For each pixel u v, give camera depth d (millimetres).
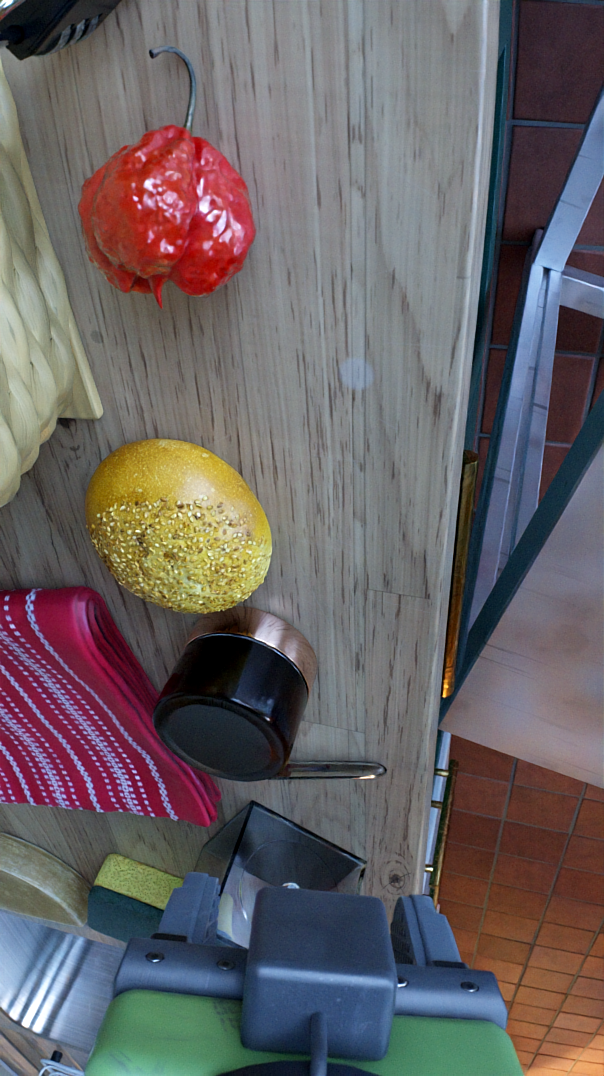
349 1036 170
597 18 910
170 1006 184
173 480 289
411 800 420
